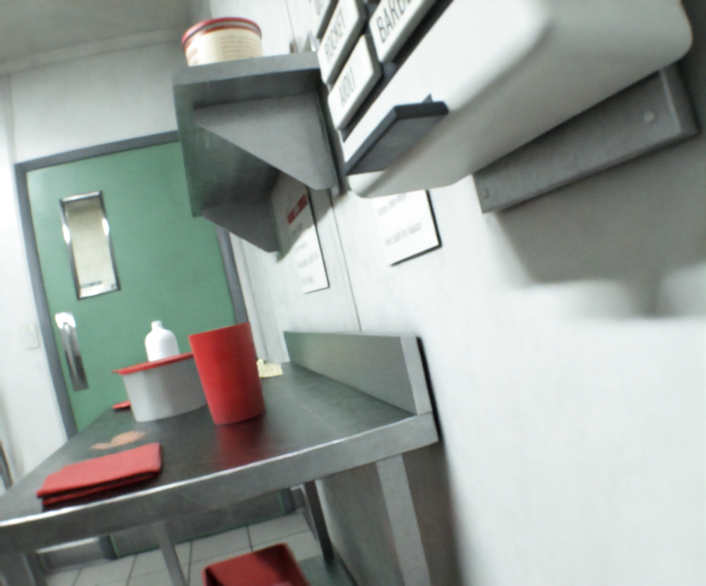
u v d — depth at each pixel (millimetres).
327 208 911
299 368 1416
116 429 1016
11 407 2348
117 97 2558
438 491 701
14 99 2403
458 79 224
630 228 288
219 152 999
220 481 566
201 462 628
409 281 637
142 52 2600
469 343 521
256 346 2705
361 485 1188
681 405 276
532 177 337
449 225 506
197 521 2575
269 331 2340
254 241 1488
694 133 223
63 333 2395
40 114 2442
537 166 329
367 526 1237
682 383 273
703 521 268
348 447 608
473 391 536
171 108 2635
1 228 2372
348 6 300
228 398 838
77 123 2497
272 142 790
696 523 274
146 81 2603
